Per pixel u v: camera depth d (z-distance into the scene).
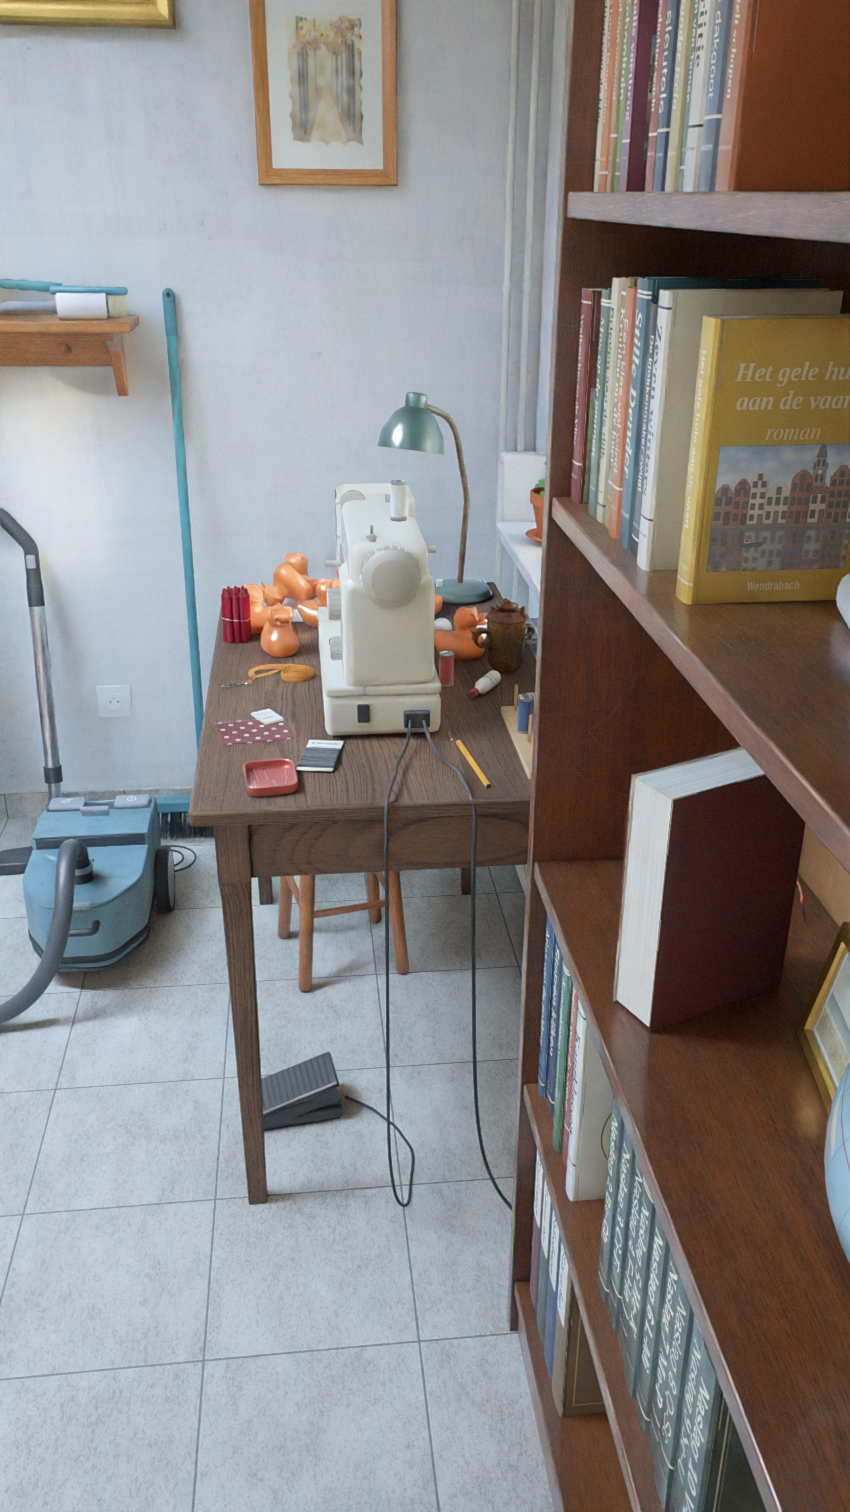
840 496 0.902
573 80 1.098
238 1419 1.651
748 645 0.842
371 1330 1.778
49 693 2.956
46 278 2.687
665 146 0.916
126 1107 2.206
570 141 1.119
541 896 1.404
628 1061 1.109
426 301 2.787
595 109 1.110
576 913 1.337
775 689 0.767
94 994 2.515
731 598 0.928
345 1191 2.023
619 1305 1.222
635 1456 1.121
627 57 1.005
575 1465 1.487
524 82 2.622
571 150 1.122
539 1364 1.613
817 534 0.913
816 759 0.672
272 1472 1.584
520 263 2.774
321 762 1.765
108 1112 2.194
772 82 0.775
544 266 2.762
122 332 2.593
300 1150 2.108
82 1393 1.686
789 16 0.761
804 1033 1.125
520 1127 1.614
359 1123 2.170
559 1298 1.498
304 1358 1.736
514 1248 1.706
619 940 1.161
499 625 2.069
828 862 1.340
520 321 2.827
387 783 1.722
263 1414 1.657
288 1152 2.104
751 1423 0.786
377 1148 2.113
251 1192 1.984
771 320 0.843
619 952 1.167
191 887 2.904
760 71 0.772
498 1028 2.418
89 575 2.974
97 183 2.619
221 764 1.777
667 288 0.979
